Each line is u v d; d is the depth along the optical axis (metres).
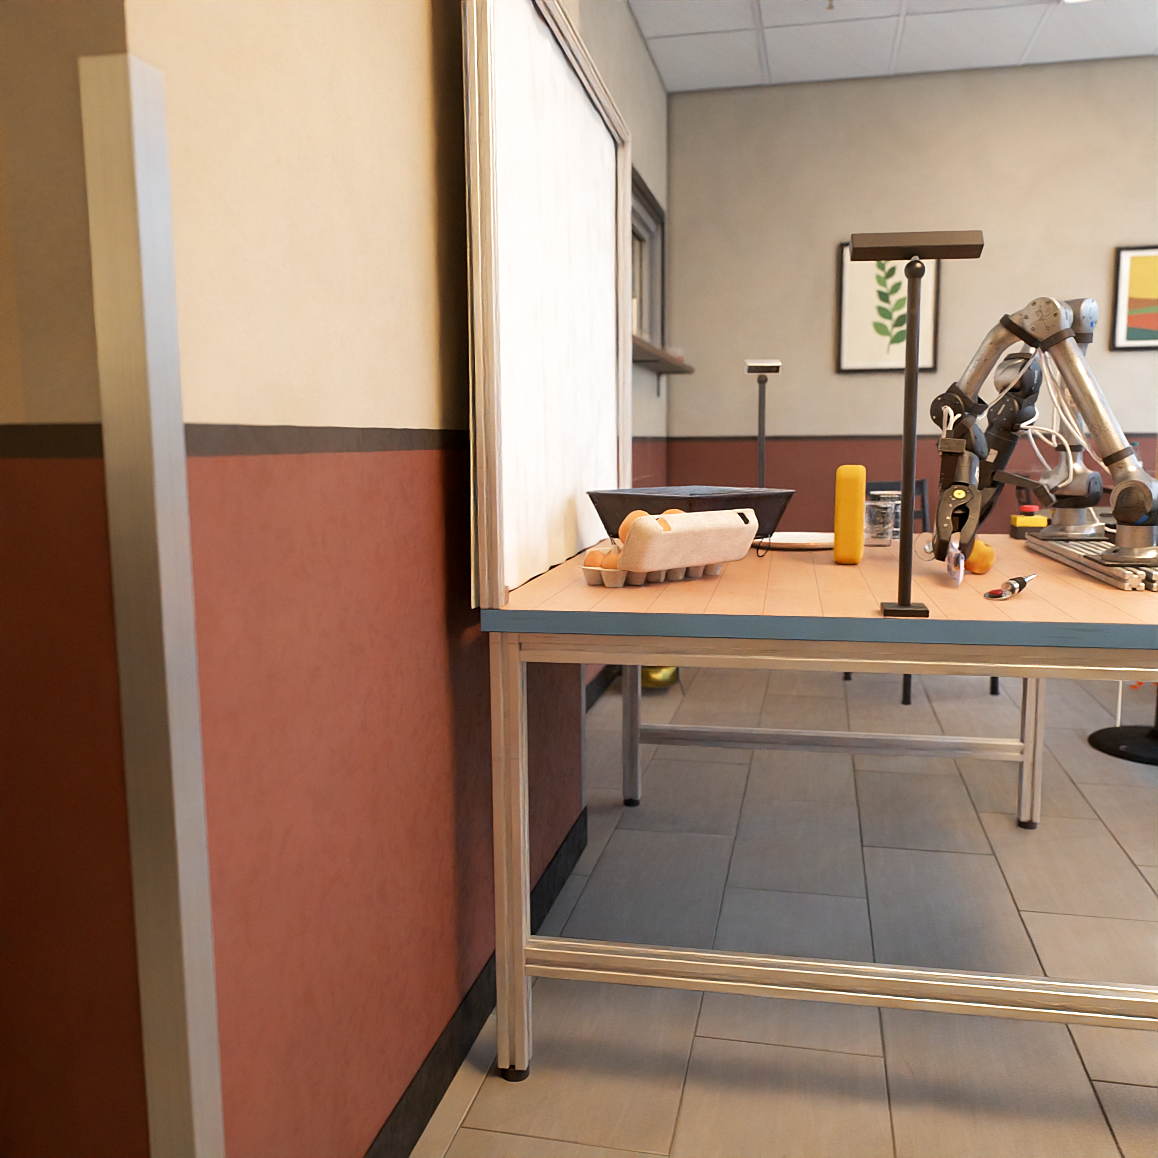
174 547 0.917
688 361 5.735
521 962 1.631
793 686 4.292
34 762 0.952
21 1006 0.990
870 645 1.470
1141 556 1.754
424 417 1.496
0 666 0.946
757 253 5.586
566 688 2.390
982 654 1.443
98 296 0.877
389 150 1.357
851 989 1.549
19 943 0.981
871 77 5.359
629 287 2.746
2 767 0.960
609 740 3.542
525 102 1.794
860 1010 1.858
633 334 3.738
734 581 1.837
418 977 1.517
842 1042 1.760
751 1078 1.663
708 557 1.813
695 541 1.764
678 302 5.706
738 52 5.015
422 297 1.480
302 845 1.162
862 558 2.172
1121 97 5.133
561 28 1.967
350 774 1.280
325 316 1.191
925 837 2.660
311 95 1.148
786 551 2.319
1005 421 2.063
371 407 1.318
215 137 0.969
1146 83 5.103
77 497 0.907
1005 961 2.029
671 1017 1.841
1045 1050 1.734
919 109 5.331
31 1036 0.992
